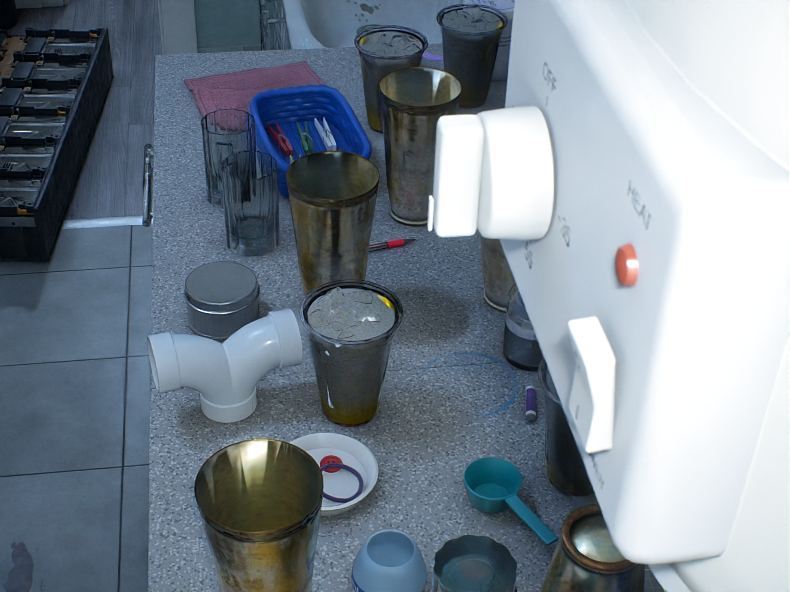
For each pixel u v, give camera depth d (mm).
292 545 885
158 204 1503
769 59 219
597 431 264
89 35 3574
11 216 2827
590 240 273
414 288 1382
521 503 1090
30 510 2290
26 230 2870
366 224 1249
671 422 243
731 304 225
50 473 2367
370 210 1242
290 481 953
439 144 301
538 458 1173
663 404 241
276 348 1169
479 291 1381
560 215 296
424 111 1365
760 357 235
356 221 1233
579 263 283
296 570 911
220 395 1178
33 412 2502
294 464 941
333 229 1230
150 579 1044
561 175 293
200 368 1151
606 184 259
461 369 1273
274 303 1353
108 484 2349
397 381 1256
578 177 279
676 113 236
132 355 2653
